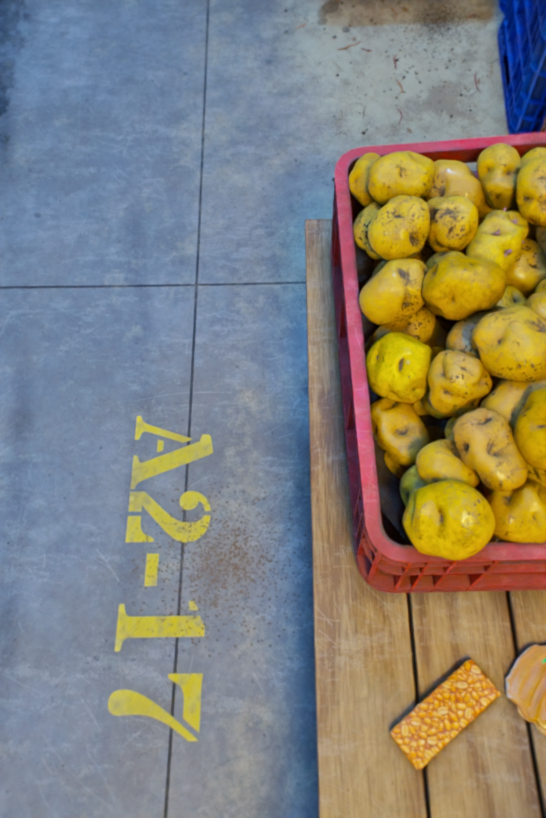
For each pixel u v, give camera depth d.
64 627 1.327
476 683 0.819
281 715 1.251
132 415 1.494
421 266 0.817
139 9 1.980
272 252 1.647
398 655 0.847
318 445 0.958
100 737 1.252
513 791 0.790
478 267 0.764
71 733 1.257
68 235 1.690
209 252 1.654
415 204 0.806
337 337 1.009
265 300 1.595
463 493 0.681
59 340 1.575
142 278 1.633
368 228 0.828
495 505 0.725
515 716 0.818
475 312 0.802
